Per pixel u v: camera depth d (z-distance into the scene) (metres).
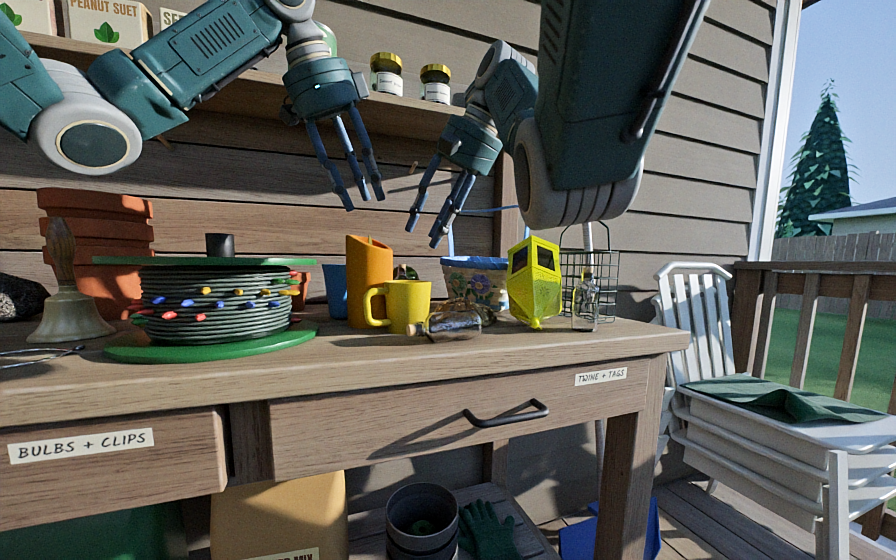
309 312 0.646
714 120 1.263
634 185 0.244
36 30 0.512
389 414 0.360
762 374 1.335
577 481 1.254
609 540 0.569
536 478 1.171
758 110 1.340
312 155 0.770
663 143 1.186
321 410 0.335
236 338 0.365
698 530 1.166
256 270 0.372
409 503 0.696
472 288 0.696
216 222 0.718
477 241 0.941
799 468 0.763
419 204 0.568
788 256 7.271
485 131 0.479
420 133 0.808
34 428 0.257
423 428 0.377
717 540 1.122
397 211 0.885
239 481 0.341
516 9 0.928
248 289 0.367
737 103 1.290
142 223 0.556
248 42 0.402
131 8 0.545
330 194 0.792
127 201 0.518
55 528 0.465
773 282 1.285
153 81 0.372
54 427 0.261
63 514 0.270
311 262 0.419
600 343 0.438
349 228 0.817
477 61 0.907
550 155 0.227
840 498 0.667
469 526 0.813
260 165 0.733
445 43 0.873
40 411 0.248
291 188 0.761
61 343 0.378
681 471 1.466
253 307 0.363
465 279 0.696
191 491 0.302
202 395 0.285
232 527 0.553
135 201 0.530
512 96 0.383
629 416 0.526
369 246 0.477
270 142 0.734
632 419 0.521
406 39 0.836
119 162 0.392
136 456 0.283
